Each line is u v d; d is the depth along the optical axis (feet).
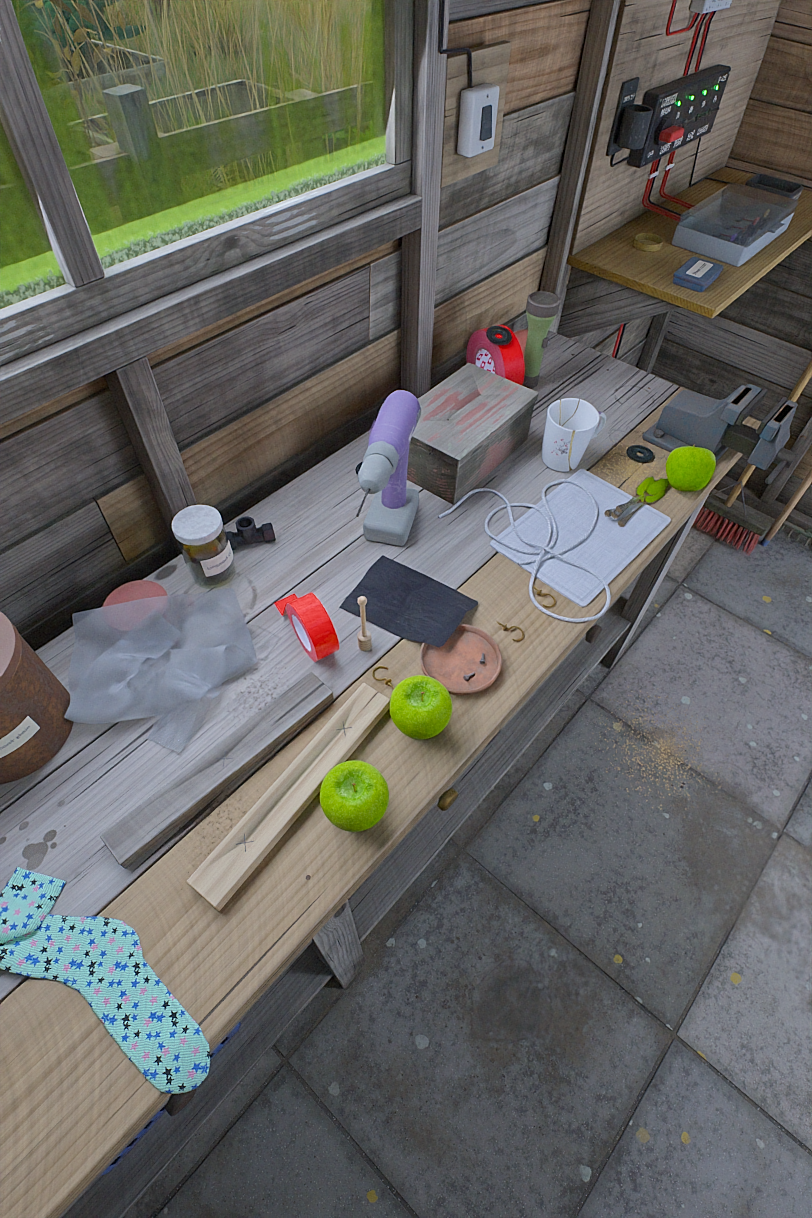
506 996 4.479
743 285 4.280
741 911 4.826
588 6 3.457
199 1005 2.042
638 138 3.948
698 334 6.924
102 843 2.354
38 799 2.453
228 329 2.901
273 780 2.512
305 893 2.256
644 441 3.847
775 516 7.438
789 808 5.331
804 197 5.282
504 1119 4.055
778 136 5.410
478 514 3.442
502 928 4.751
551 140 3.900
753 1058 4.258
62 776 2.512
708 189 5.343
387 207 3.045
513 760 4.751
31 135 1.874
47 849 2.335
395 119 2.840
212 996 2.058
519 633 2.961
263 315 2.986
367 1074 4.195
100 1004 2.029
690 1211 3.777
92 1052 1.960
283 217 2.689
